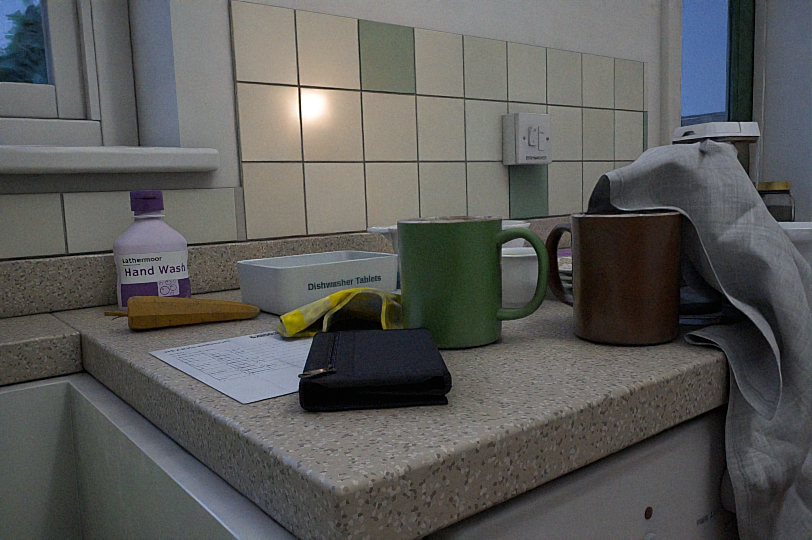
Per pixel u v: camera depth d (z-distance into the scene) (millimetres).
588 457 374
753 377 464
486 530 339
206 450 387
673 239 482
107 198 773
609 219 479
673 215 480
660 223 475
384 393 369
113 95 925
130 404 511
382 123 1001
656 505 436
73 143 899
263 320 646
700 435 464
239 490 354
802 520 526
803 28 2042
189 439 409
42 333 622
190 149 808
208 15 837
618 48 1351
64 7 901
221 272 855
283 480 309
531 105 1196
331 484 277
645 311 482
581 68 1277
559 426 356
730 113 2126
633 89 1379
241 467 348
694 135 1058
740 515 470
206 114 845
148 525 433
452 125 1086
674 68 1442
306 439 328
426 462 300
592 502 393
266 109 886
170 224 820
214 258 848
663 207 505
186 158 803
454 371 440
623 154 1375
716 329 489
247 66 865
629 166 512
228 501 351
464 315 493
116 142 932
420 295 499
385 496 287
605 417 381
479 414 355
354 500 277
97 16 905
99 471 533
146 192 714
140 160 771
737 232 504
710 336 476
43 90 894
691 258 520
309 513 292
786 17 2076
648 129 1435
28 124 865
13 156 693
